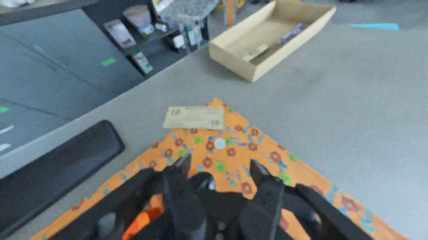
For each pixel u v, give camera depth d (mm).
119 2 1412
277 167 197
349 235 52
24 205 217
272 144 216
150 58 1879
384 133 208
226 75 327
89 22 1008
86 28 1017
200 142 235
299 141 215
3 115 1072
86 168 234
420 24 1618
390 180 178
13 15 835
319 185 180
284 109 251
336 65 294
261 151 212
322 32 364
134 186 71
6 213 215
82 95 1272
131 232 147
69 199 215
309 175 187
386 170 184
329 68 292
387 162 188
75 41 1024
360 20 1836
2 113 1062
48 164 249
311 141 212
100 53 1153
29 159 265
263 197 61
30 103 1105
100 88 1327
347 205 168
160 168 219
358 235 53
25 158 267
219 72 337
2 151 1219
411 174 180
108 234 51
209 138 237
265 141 220
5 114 1074
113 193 65
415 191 171
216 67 349
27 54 926
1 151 1215
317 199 71
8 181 240
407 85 246
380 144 200
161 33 1451
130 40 1341
